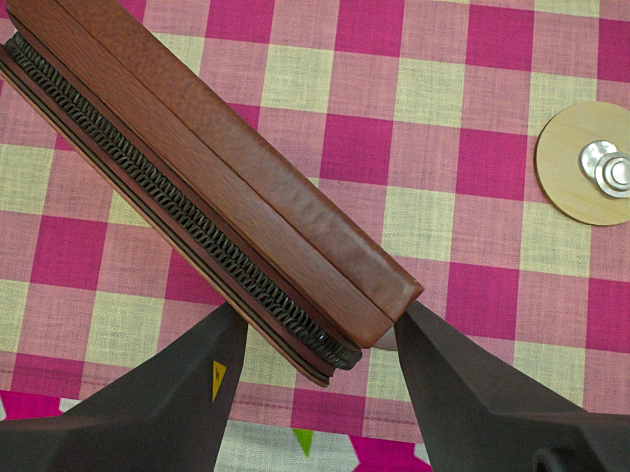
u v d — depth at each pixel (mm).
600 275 180
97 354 179
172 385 78
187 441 83
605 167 177
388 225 184
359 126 189
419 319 103
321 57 193
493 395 73
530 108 189
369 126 189
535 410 69
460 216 184
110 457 58
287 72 192
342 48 193
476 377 79
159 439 71
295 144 188
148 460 68
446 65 192
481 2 195
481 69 191
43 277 183
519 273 181
